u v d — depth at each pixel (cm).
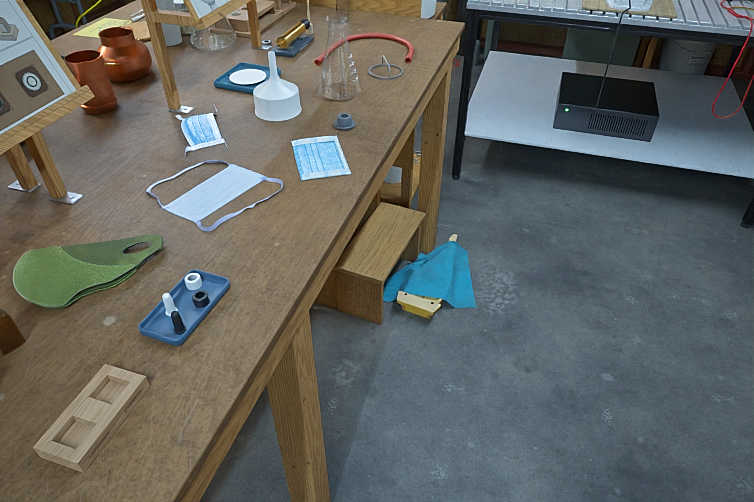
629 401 171.1
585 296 205.5
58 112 80.3
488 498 148.0
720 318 197.5
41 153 93.9
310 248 90.1
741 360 183.3
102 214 96.7
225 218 95.6
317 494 127.0
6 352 73.6
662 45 364.2
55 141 115.7
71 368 71.7
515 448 159.0
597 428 164.0
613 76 299.7
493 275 213.8
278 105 121.0
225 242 91.1
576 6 205.5
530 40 388.0
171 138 116.9
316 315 197.6
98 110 124.0
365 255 187.4
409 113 126.2
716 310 200.4
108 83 123.4
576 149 241.1
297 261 87.6
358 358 183.2
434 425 164.5
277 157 111.3
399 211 206.4
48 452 60.5
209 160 109.0
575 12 202.9
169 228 93.8
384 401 170.7
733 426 164.7
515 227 236.5
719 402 171.0
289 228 94.0
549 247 226.6
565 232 234.1
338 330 192.3
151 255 88.6
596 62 329.1
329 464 155.0
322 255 88.9
